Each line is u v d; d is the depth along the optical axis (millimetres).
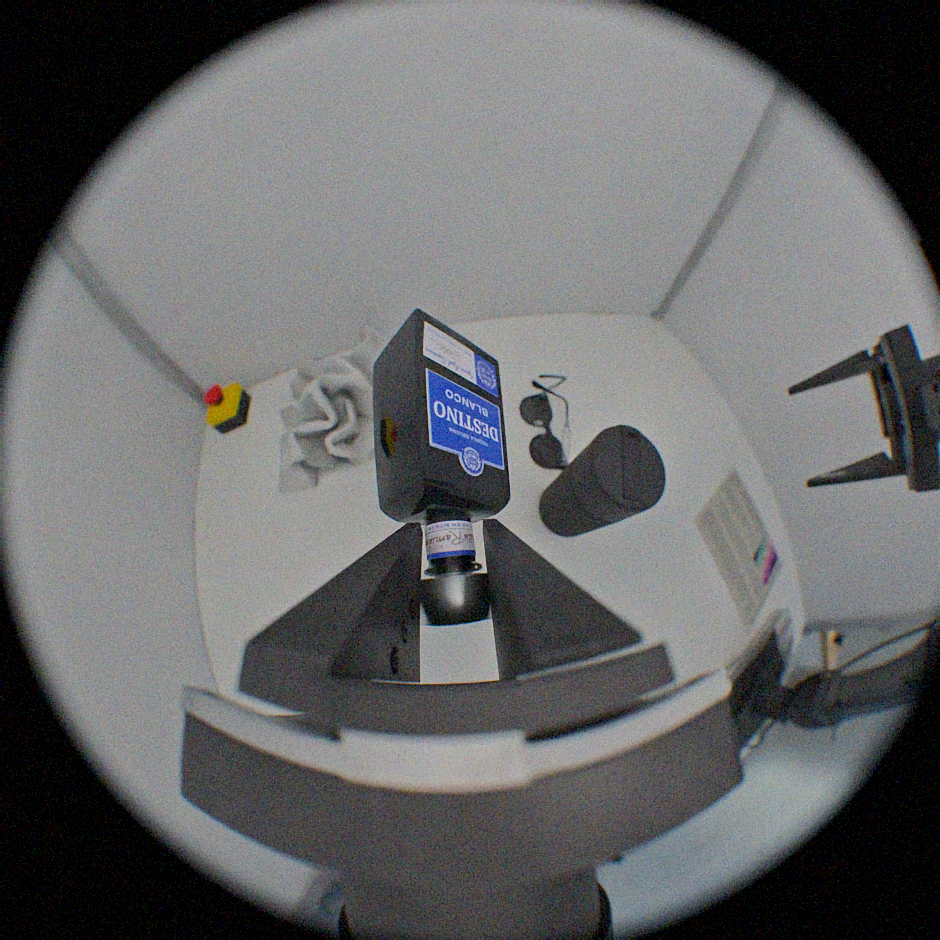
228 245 163
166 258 111
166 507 219
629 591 303
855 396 152
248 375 364
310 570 282
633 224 315
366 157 153
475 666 258
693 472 385
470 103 115
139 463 175
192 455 299
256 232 173
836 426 207
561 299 480
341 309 351
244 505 302
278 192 143
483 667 258
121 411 140
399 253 302
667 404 440
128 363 143
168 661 125
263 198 139
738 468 402
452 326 467
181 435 274
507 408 398
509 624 53
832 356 179
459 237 306
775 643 217
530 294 451
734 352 405
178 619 177
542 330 483
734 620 281
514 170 216
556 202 272
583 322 512
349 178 171
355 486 332
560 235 334
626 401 429
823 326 176
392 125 124
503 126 150
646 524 341
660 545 330
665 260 400
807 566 286
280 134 78
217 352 286
